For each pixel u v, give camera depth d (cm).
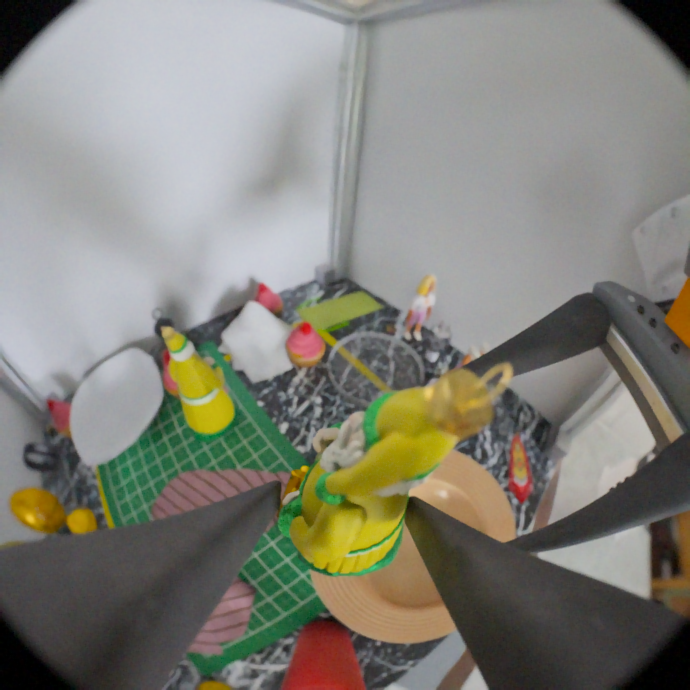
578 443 35.3
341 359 40.3
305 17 13.6
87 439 21.2
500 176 25.1
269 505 7.2
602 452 32.3
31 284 13.8
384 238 48.1
